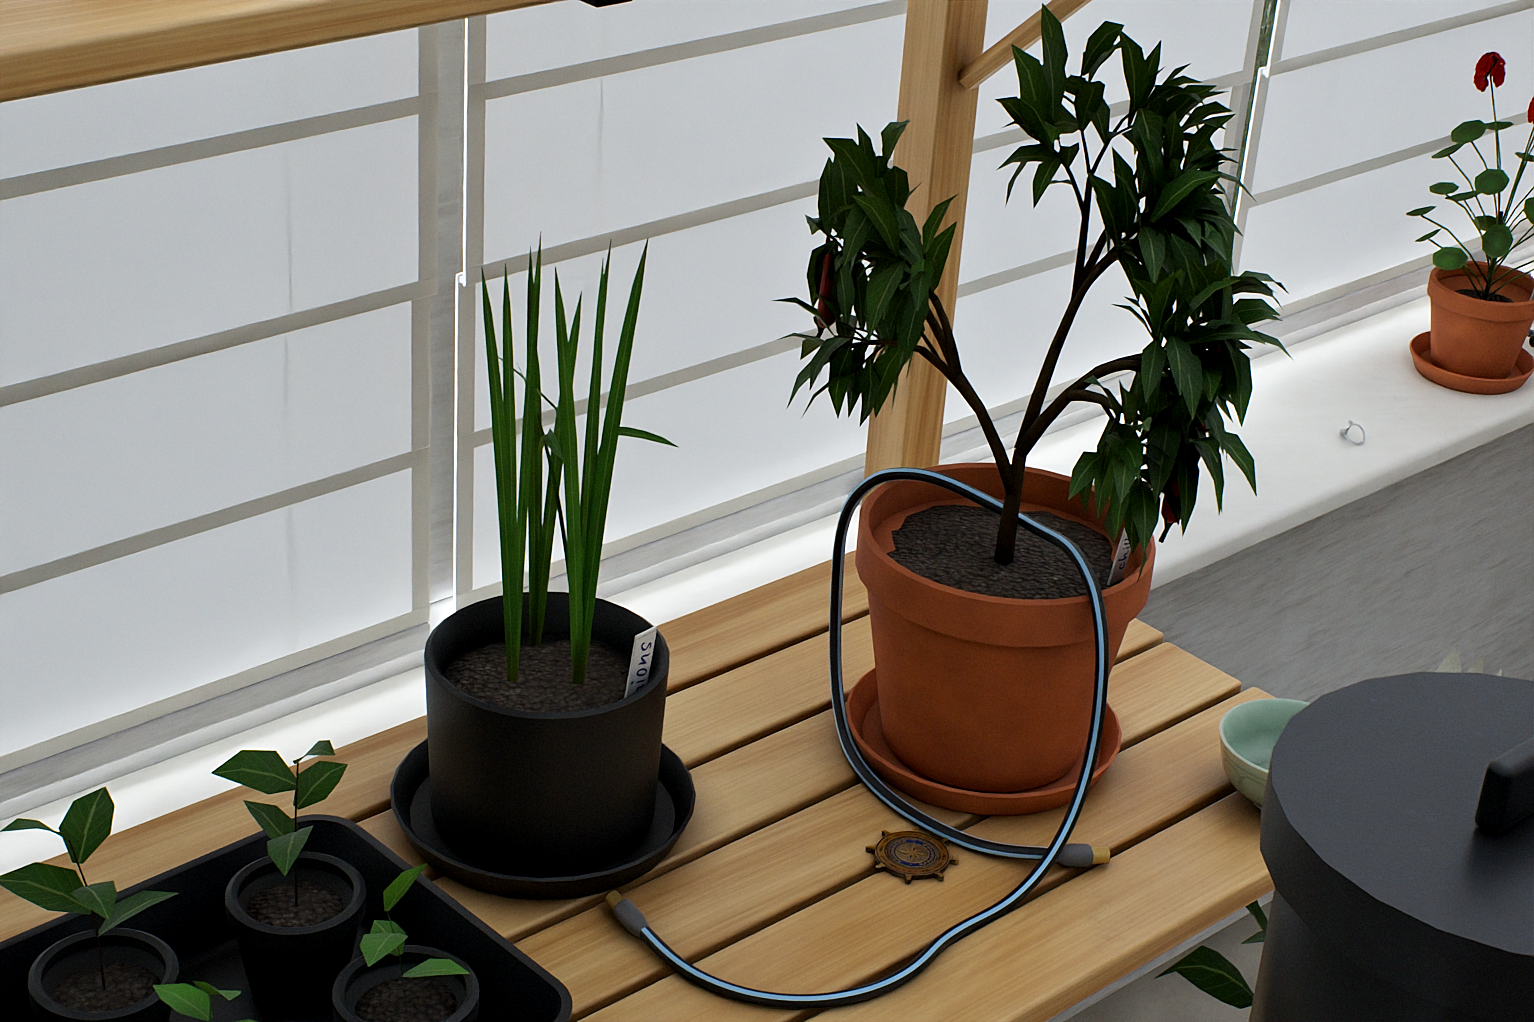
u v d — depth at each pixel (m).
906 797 1.530
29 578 1.660
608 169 1.853
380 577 1.871
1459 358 2.554
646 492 2.030
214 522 1.745
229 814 1.469
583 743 1.385
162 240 1.617
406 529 1.870
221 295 1.665
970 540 1.542
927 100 1.695
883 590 1.478
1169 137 1.412
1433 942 0.459
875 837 1.490
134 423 1.669
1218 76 2.315
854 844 1.483
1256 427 2.449
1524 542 2.857
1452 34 2.573
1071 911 1.438
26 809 1.758
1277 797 0.493
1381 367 2.598
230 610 1.787
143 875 1.412
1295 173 2.479
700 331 1.999
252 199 1.652
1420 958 0.462
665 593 2.088
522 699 1.426
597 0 1.218
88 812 1.206
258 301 1.687
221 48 0.996
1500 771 0.479
